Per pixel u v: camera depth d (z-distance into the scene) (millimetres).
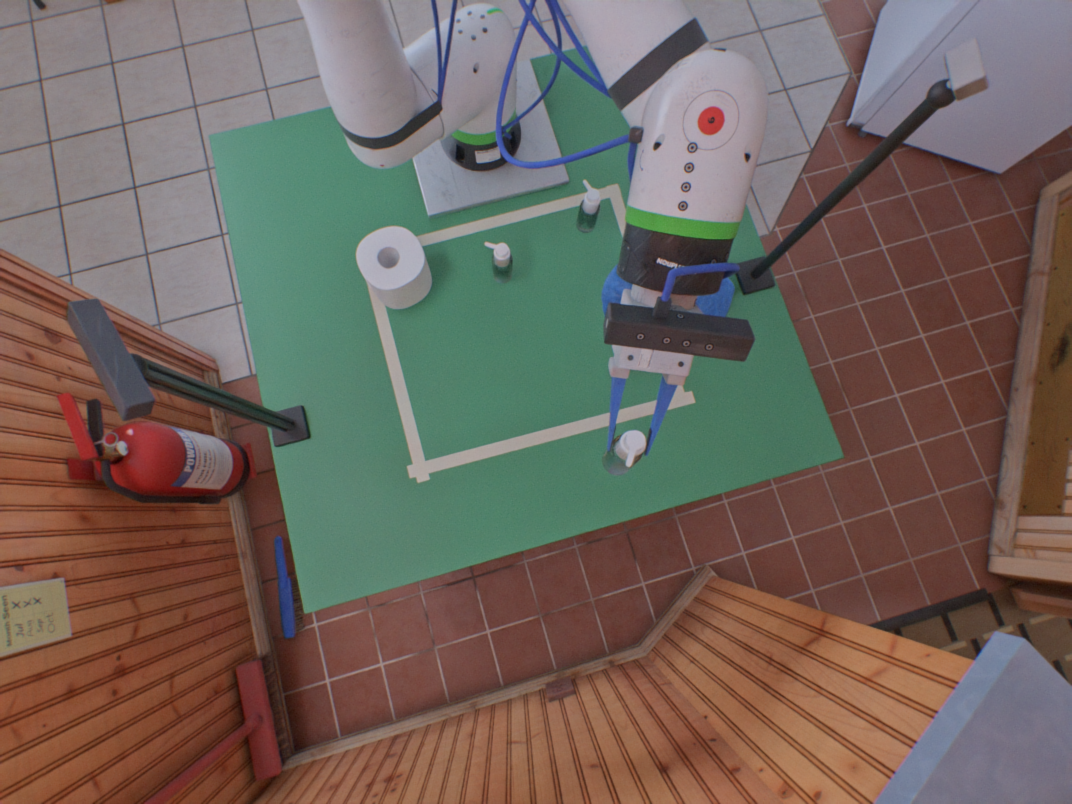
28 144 1945
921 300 1859
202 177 1926
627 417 1005
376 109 773
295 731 1603
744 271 1046
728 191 476
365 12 654
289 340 1028
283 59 2014
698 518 1722
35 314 1103
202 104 1981
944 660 742
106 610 1071
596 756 1078
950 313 1851
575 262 1060
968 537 1716
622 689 1380
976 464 1758
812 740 827
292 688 1625
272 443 993
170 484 1156
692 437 999
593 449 994
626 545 1706
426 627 1658
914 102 1788
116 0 2052
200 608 1369
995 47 1551
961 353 1826
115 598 1104
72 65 2004
